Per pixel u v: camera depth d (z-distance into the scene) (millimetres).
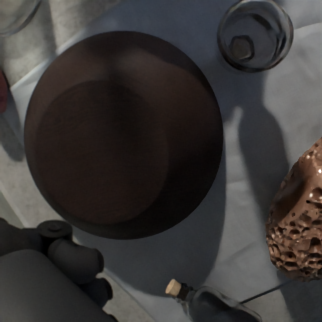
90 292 78
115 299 277
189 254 280
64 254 71
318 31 236
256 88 242
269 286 315
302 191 225
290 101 253
